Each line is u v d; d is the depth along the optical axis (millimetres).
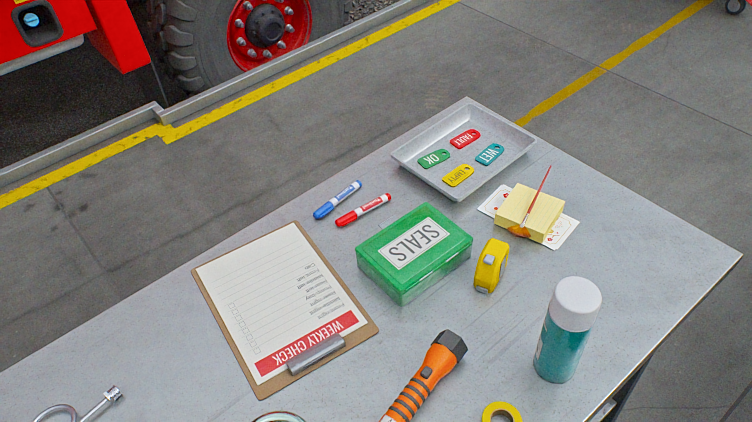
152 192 2444
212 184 2461
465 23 3277
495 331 993
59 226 2333
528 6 3373
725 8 3199
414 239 1071
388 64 3029
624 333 980
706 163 2404
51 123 3645
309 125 2707
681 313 1001
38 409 937
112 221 2338
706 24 3140
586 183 1228
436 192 1231
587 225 1148
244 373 958
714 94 2718
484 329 997
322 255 1122
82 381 967
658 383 1760
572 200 1196
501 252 1019
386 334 999
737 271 2027
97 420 919
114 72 4015
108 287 2110
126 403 936
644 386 1755
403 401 875
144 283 2114
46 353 1007
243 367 965
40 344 1959
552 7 3351
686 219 2201
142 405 932
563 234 1131
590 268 1075
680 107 2665
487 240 1133
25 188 2497
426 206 1128
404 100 2806
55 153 2581
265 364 964
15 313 2051
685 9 3259
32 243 2277
